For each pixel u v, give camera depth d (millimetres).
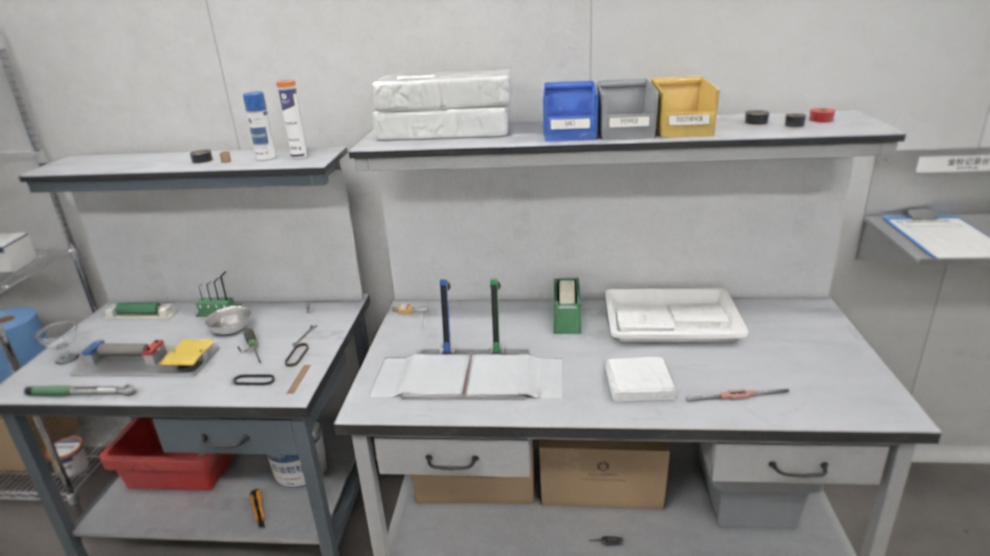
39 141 2301
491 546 2014
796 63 1965
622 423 1644
